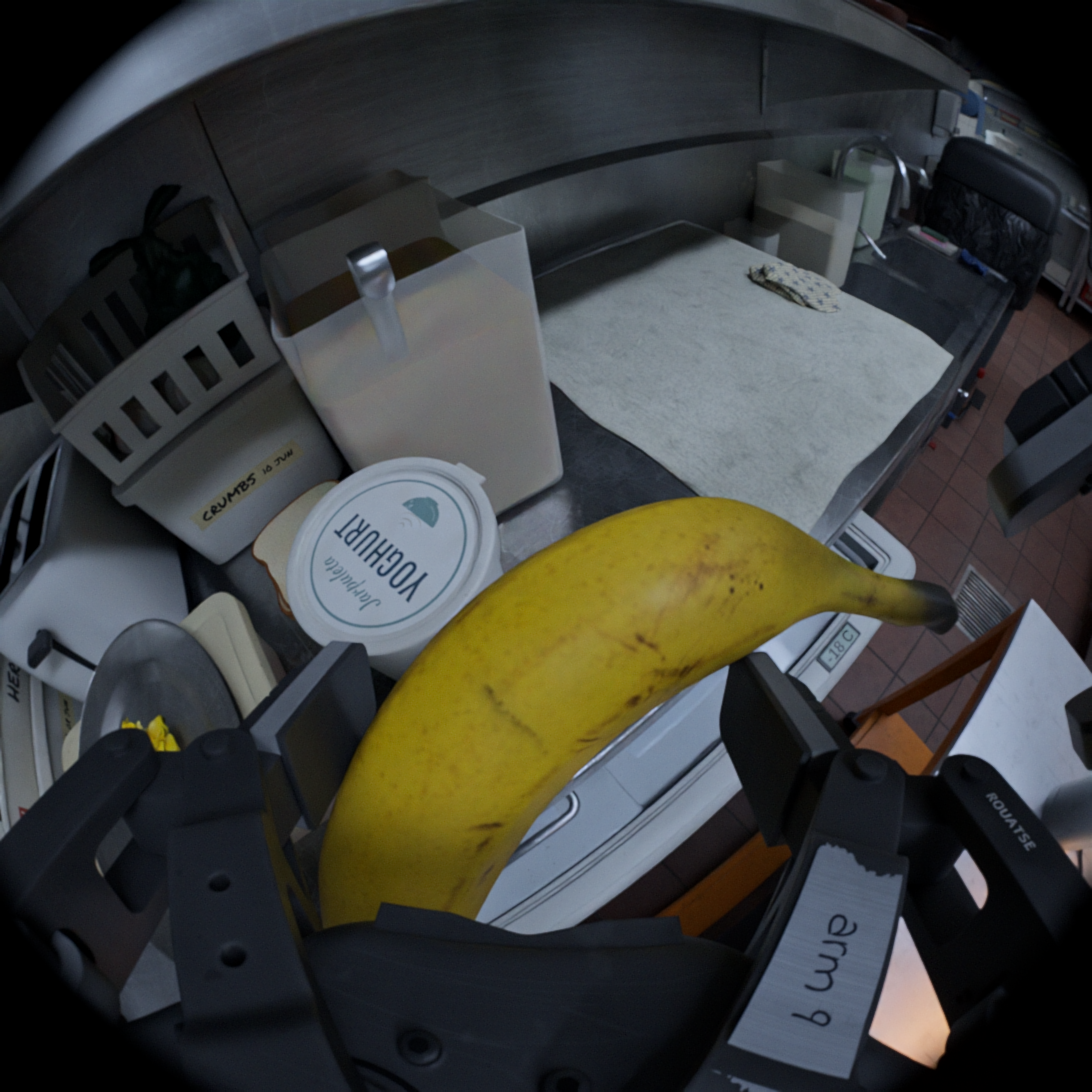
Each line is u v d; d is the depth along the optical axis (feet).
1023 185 2.150
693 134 2.127
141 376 0.906
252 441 1.263
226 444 1.205
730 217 2.706
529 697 0.254
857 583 0.300
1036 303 6.948
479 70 1.335
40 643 0.760
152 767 0.173
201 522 1.301
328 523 0.931
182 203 1.077
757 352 1.689
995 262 3.012
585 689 0.256
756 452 1.430
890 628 3.935
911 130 3.224
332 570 0.868
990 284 2.923
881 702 2.991
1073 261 6.245
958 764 0.166
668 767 1.640
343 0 0.267
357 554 0.880
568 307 1.978
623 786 1.627
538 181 1.845
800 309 1.837
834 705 3.676
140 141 0.802
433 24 1.076
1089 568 3.649
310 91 1.064
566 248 2.204
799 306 1.850
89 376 1.082
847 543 1.990
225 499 1.318
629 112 1.834
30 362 0.727
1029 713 1.295
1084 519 4.001
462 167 1.658
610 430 1.547
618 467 1.474
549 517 1.407
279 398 1.235
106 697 0.900
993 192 2.513
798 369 1.617
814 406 1.510
